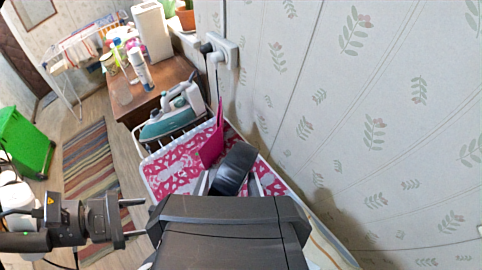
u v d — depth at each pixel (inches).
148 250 38.31
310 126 15.69
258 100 20.74
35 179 39.18
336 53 9.73
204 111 23.43
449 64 4.32
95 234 7.69
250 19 14.04
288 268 2.60
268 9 11.83
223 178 6.04
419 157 7.76
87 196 43.28
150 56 28.57
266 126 22.50
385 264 14.32
